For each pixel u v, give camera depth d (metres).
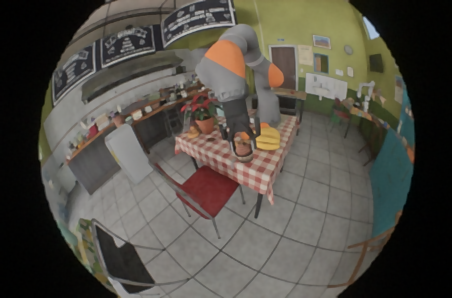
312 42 1.663
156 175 1.610
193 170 1.636
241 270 0.555
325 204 0.864
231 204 1.143
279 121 0.909
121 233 0.733
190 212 1.095
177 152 0.998
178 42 3.587
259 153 0.638
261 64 0.616
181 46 3.798
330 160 1.343
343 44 1.029
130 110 1.762
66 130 1.000
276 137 0.635
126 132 1.201
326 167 1.265
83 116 1.632
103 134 1.379
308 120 2.483
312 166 1.350
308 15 1.093
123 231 0.768
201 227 0.947
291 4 1.081
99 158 1.356
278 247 0.676
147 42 1.711
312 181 1.162
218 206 0.700
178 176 1.563
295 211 0.929
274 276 0.442
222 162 0.671
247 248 0.731
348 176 1.006
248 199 1.165
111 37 0.815
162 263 0.571
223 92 0.306
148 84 3.457
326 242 0.525
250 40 0.454
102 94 2.085
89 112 1.825
